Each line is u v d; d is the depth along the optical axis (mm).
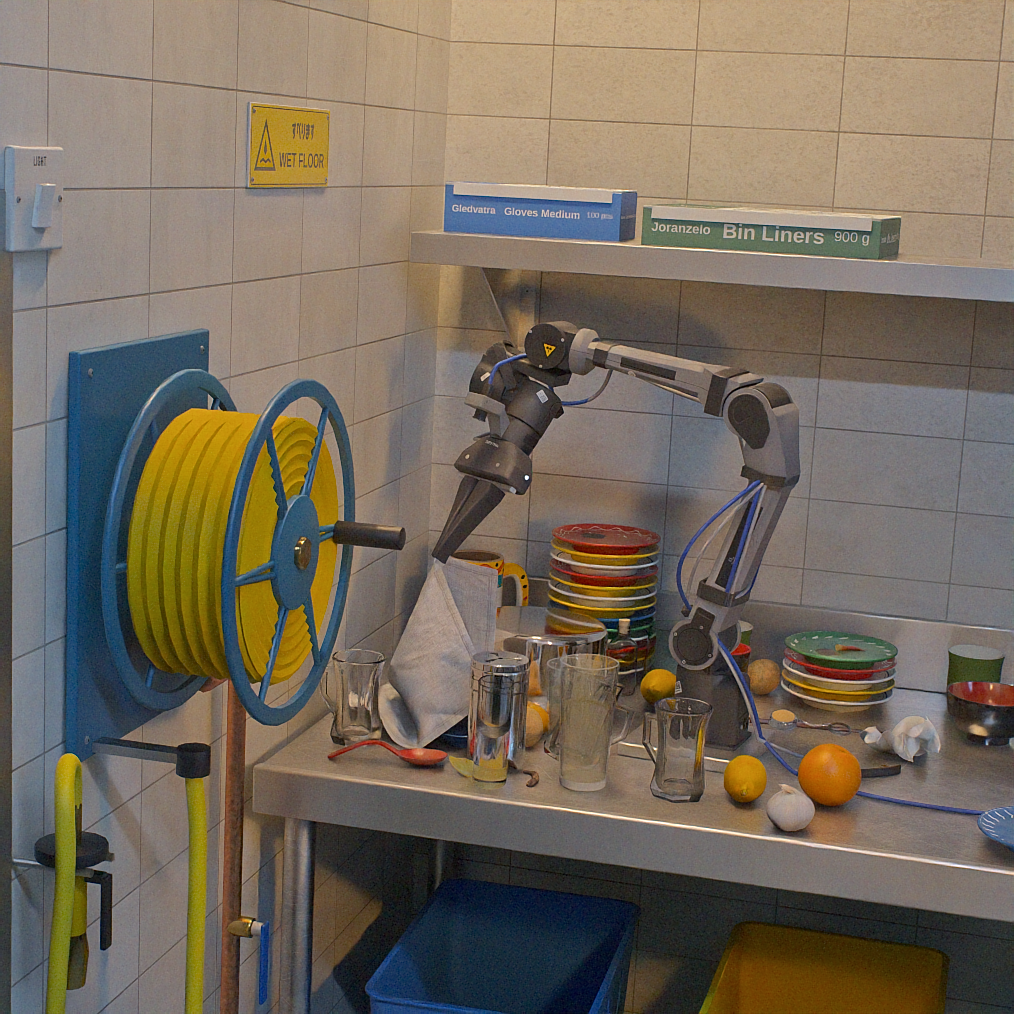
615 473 2716
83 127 1671
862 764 2291
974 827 2089
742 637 2586
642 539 2618
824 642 2575
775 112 2574
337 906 2561
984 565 2600
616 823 2049
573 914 2604
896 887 1979
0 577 1602
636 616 2606
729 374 2207
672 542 2711
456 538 2308
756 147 2588
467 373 2749
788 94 2566
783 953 2532
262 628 1739
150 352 1807
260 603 1733
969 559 2604
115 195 1741
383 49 2409
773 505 2207
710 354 2652
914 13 2506
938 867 1964
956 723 2401
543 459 2741
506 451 2300
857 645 2568
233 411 1909
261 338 2111
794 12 2546
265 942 2090
